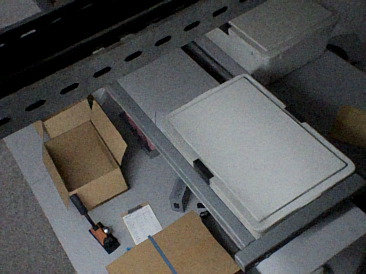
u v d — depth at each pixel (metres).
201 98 1.671
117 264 1.802
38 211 3.514
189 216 1.891
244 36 1.851
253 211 1.353
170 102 1.957
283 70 1.914
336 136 1.728
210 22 0.697
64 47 0.721
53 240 3.344
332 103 1.842
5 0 5.359
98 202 2.186
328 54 2.015
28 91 0.597
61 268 3.200
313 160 1.438
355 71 1.933
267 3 1.951
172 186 2.296
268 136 1.517
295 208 1.351
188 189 2.198
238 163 1.465
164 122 1.621
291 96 1.893
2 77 0.700
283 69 1.909
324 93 1.880
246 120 1.571
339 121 1.770
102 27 0.733
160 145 1.394
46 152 2.272
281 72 1.917
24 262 3.265
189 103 1.663
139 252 1.820
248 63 1.940
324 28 1.840
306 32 1.818
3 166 3.832
